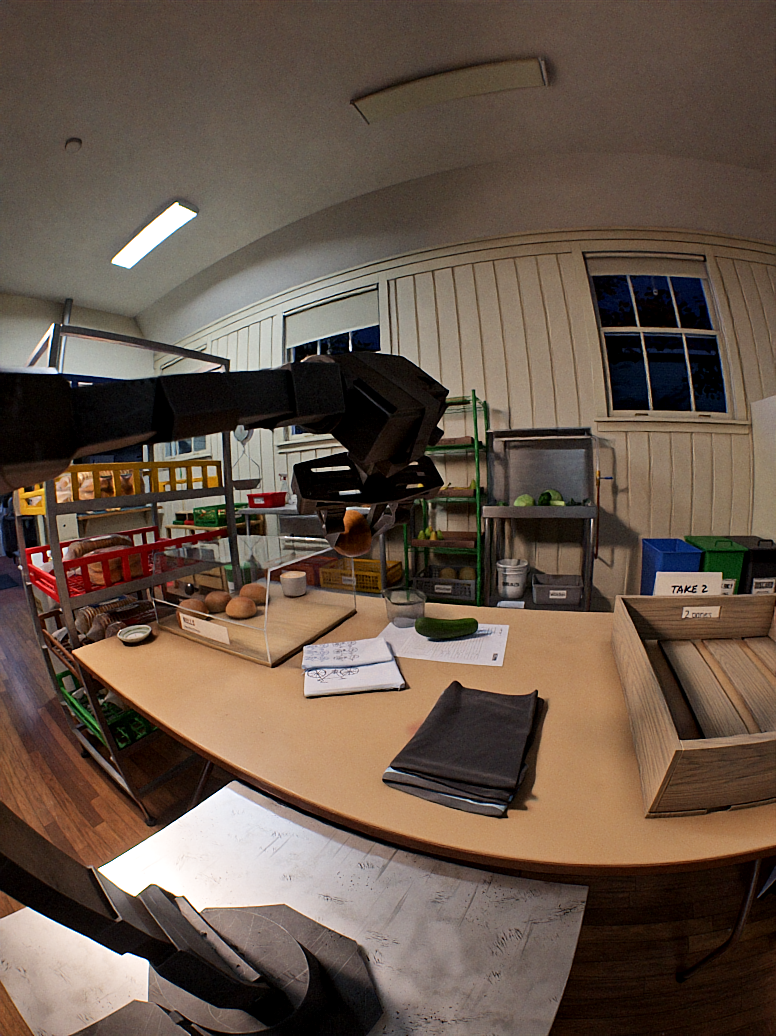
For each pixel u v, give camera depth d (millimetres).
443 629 802
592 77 909
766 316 1640
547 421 2595
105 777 983
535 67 930
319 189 2337
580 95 1101
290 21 649
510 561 2683
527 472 2653
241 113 1331
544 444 2574
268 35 725
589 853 239
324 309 3274
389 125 1635
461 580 2566
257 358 3650
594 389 2396
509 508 2217
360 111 1452
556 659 673
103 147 1171
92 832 693
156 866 245
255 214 2552
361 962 165
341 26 737
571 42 675
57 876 60
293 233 2870
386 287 2948
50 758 968
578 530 2595
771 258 1452
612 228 2052
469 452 2844
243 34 673
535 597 2354
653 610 650
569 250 2268
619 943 365
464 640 808
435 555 3100
